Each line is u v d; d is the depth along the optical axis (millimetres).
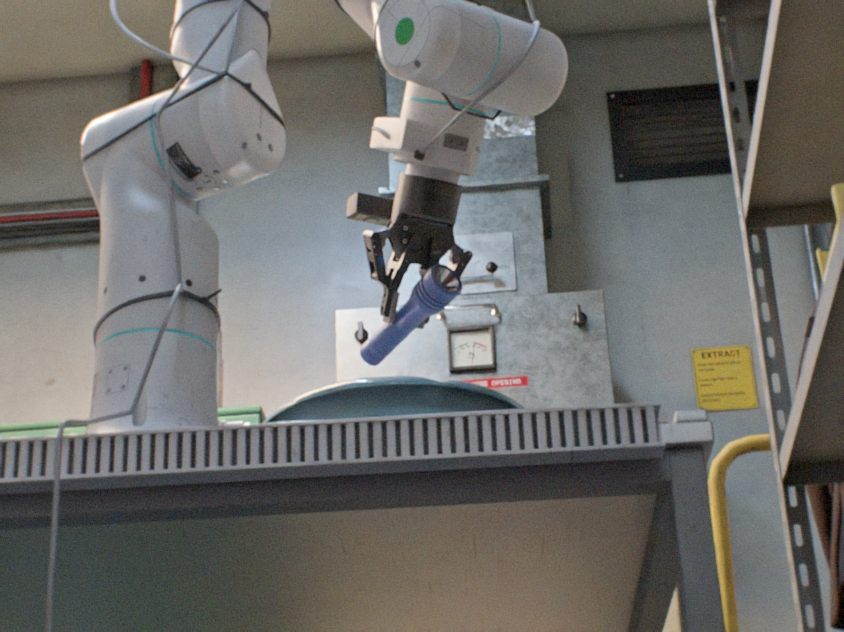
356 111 3765
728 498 3292
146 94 3779
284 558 1806
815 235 3532
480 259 3295
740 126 2292
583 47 3791
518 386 3040
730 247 3536
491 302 3121
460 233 3329
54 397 3510
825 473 2060
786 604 3189
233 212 3674
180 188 1802
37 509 1568
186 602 1929
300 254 3614
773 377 3397
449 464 1546
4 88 3872
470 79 1806
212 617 1985
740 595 3204
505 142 3414
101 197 1794
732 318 3463
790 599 3193
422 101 2000
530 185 3360
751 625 3177
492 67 1811
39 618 1959
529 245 3304
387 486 1565
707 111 3769
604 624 2083
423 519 1717
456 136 1922
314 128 3754
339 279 3579
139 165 1787
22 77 3865
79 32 3723
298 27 3742
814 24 1870
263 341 3528
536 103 1885
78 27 3707
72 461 1548
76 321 3586
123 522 1591
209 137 1755
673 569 1791
